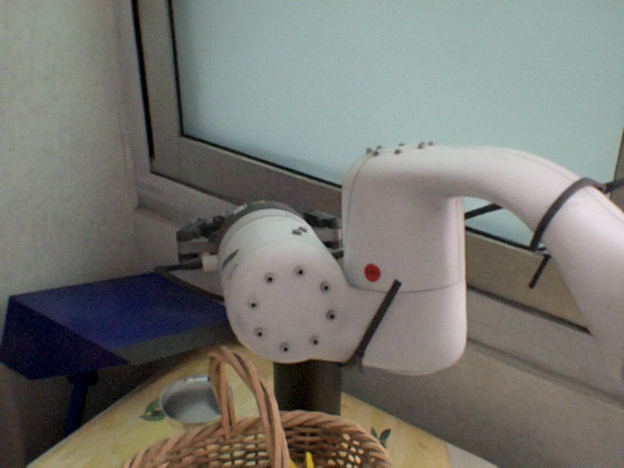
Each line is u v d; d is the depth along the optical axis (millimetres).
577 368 890
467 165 479
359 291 525
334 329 516
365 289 525
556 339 889
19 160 1042
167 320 1083
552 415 921
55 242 1125
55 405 1218
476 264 921
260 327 506
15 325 1043
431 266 513
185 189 1147
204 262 630
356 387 1090
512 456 980
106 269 1215
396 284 511
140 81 1113
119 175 1180
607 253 445
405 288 514
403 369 535
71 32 1047
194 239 701
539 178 468
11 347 1051
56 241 1126
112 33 1095
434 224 509
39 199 1083
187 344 1025
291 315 507
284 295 504
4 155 1023
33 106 1035
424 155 502
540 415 931
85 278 1188
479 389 967
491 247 900
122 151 1171
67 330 995
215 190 1123
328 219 712
